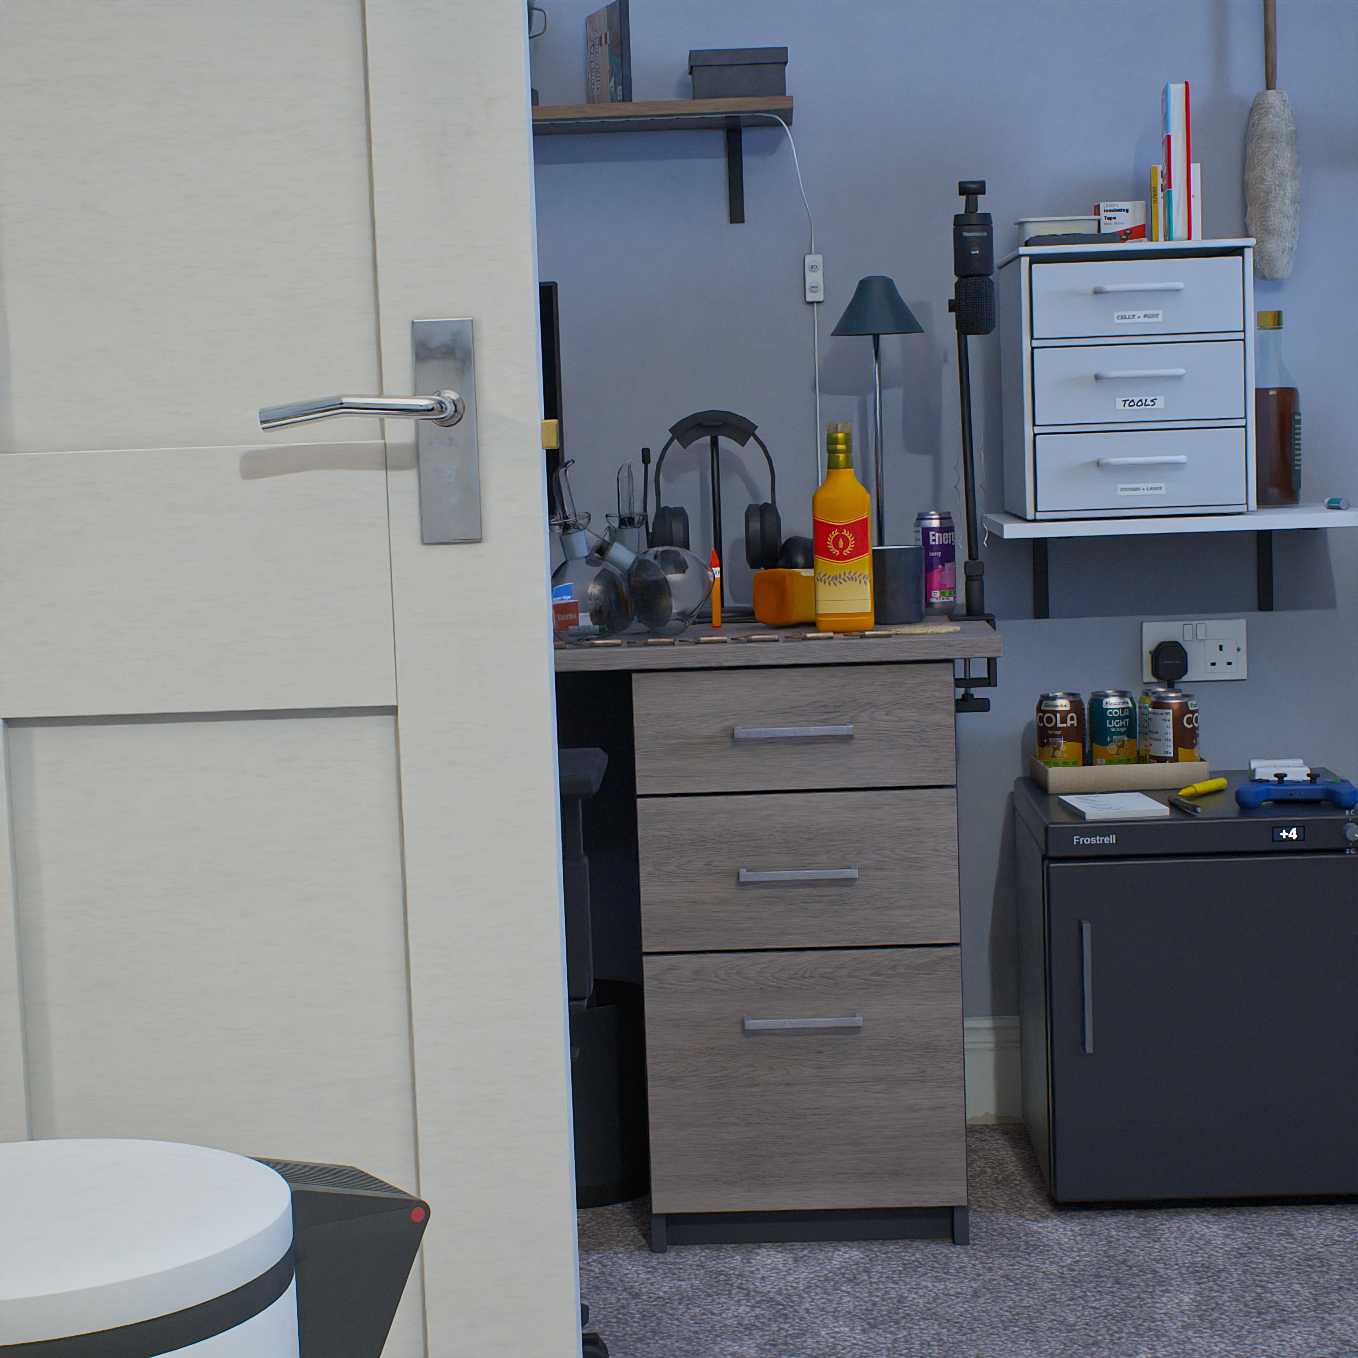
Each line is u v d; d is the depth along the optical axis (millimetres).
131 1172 1531
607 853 3905
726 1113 3314
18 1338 1352
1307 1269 3202
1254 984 3382
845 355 3823
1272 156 3694
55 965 1920
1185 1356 2926
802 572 3453
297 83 1853
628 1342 3035
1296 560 3830
